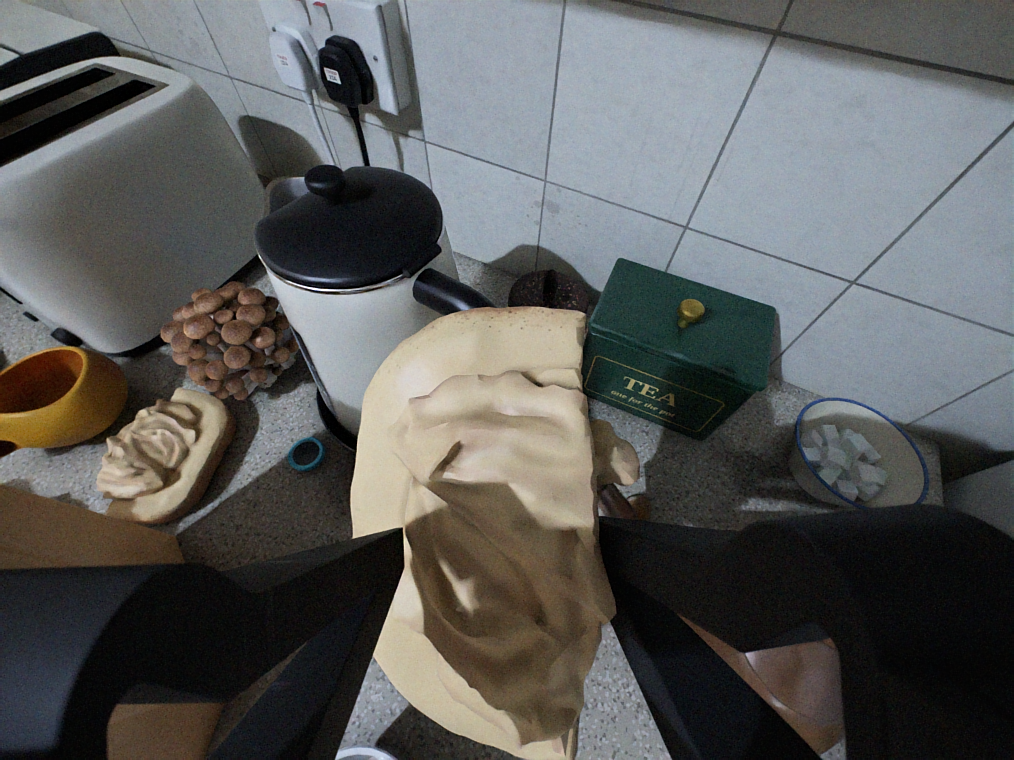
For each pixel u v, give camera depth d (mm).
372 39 362
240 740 60
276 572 60
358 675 74
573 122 366
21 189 321
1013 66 231
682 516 381
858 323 382
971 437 415
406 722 295
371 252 239
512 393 85
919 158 277
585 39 316
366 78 384
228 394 409
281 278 238
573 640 82
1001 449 410
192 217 438
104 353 439
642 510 359
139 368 447
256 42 464
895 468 376
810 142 298
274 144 583
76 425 362
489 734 111
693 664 68
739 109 303
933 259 317
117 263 391
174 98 393
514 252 521
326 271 232
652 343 343
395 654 112
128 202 382
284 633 54
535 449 79
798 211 336
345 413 347
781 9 256
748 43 274
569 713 84
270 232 246
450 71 384
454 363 101
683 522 378
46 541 215
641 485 396
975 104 248
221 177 452
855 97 270
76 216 352
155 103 384
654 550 67
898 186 294
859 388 434
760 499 392
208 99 427
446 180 485
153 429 358
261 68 489
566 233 461
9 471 382
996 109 245
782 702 214
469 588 93
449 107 412
